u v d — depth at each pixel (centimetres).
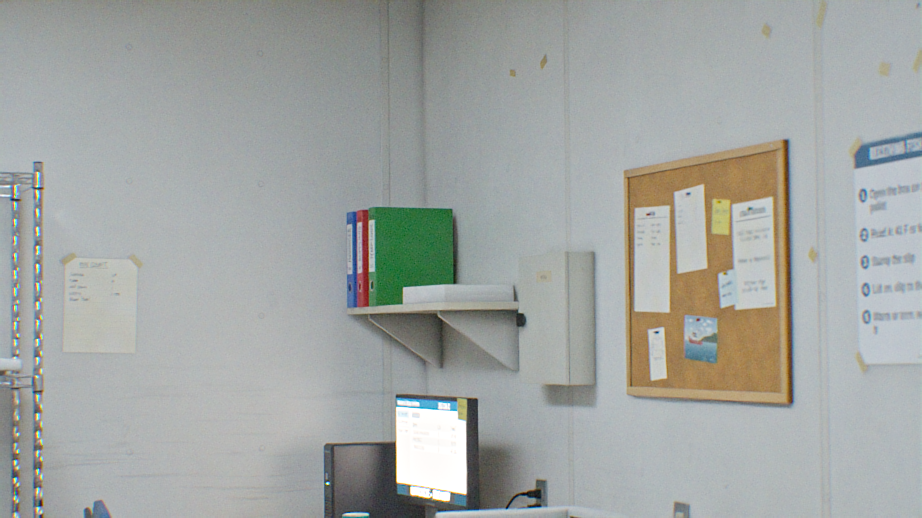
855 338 364.5
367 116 586.2
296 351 574.1
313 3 581.3
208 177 566.4
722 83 414.3
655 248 441.0
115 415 552.7
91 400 550.3
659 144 442.2
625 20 459.6
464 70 560.4
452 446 510.7
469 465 501.6
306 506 573.0
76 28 553.7
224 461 564.2
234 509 564.7
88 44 554.8
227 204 568.2
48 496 544.4
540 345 485.3
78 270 550.3
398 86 590.5
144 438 555.6
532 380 490.0
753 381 398.4
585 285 473.4
